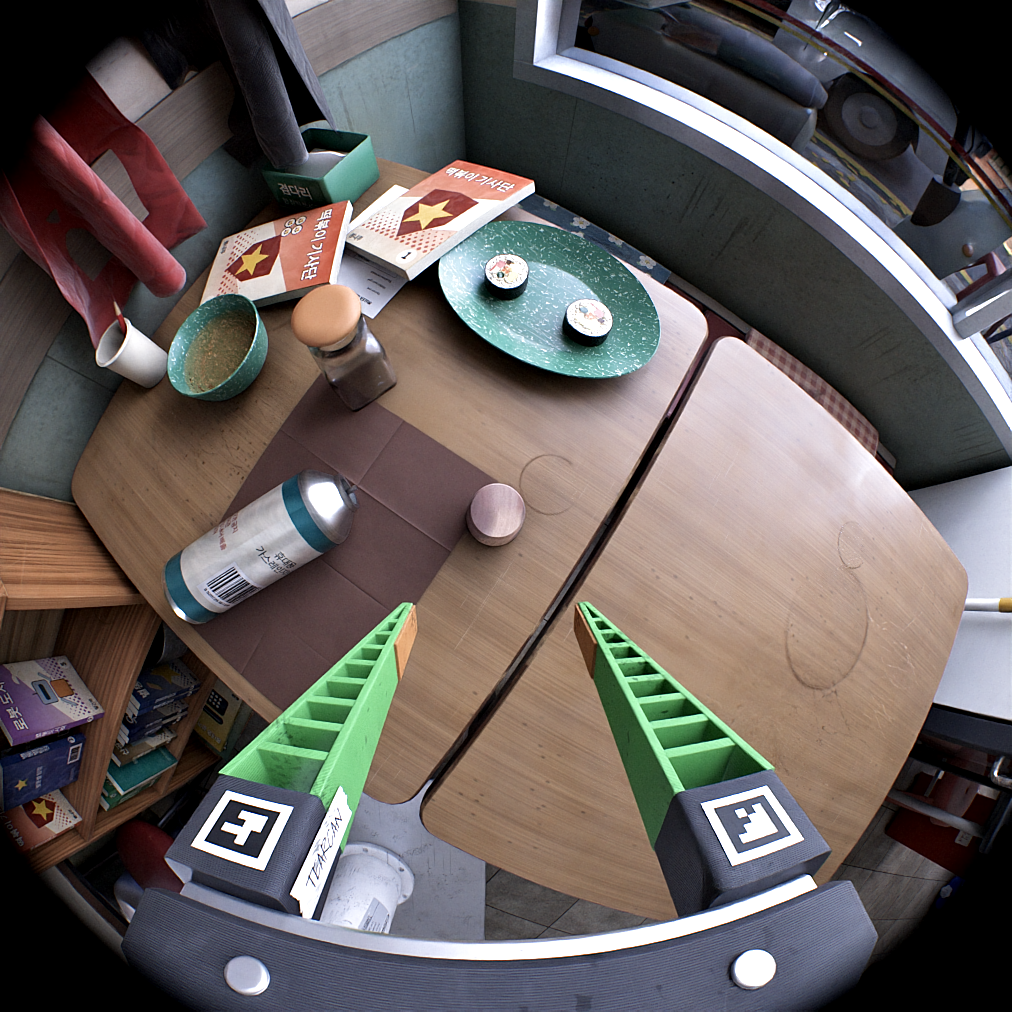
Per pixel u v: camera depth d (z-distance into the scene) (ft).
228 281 1.232
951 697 1.212
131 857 1.565
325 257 1.198
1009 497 1.299
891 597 1.172
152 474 1.173
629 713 0.281
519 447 1.218
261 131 0.947
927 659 1.130
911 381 1.732
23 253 0.551
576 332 1.207
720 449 1.237
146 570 1.120
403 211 1.266
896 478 2.447
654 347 1.186
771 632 1.147
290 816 0.164
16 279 0.576
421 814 1.040
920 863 2.772
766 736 1.090
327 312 0.853
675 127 1.469
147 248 0.855
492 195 1.220
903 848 2.883
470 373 1.251
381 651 0.367
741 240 1.881
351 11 0.862
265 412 1.217
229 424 1.208
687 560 1.178
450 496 1.186
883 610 1.163
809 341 2.154
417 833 1.373
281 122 0.940
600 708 1.105
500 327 1.248
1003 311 0.957
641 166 1.829
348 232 1.334
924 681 1.114
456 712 1.094
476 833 1.028
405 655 0.423
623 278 1.242
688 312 1.315
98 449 1.181
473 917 1.295
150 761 1.807
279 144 1.023
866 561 1.192
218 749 2.763
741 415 1.259
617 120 1.614
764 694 1.114
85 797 1.157
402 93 1.529
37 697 0.946
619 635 0.402
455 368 1.252
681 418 1.248
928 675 1.118
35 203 0.488
